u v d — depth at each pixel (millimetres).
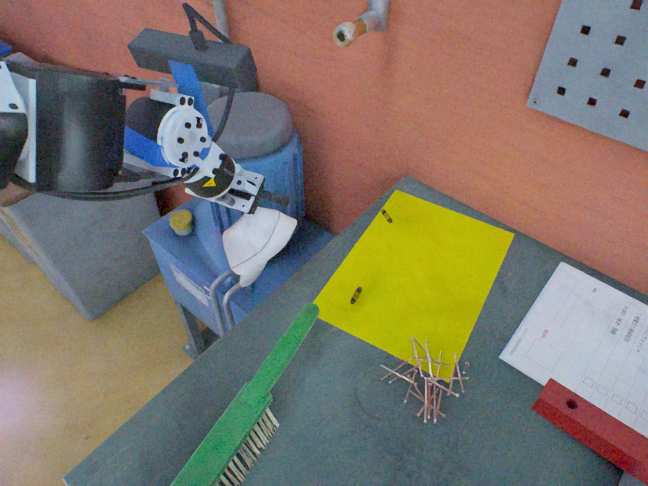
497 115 701
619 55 542
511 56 639
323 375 621
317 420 581
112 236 1483
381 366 630
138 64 478
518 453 557
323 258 752
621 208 660
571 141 652
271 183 885
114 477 537
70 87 350
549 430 576
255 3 891
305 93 942
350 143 939
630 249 685
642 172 615
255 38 945
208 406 592
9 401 1424
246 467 545
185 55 439
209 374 620
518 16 605
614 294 706
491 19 629
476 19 641
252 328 667
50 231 1303
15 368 1495
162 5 1084
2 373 1483
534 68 629
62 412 1403
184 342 1560
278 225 628
